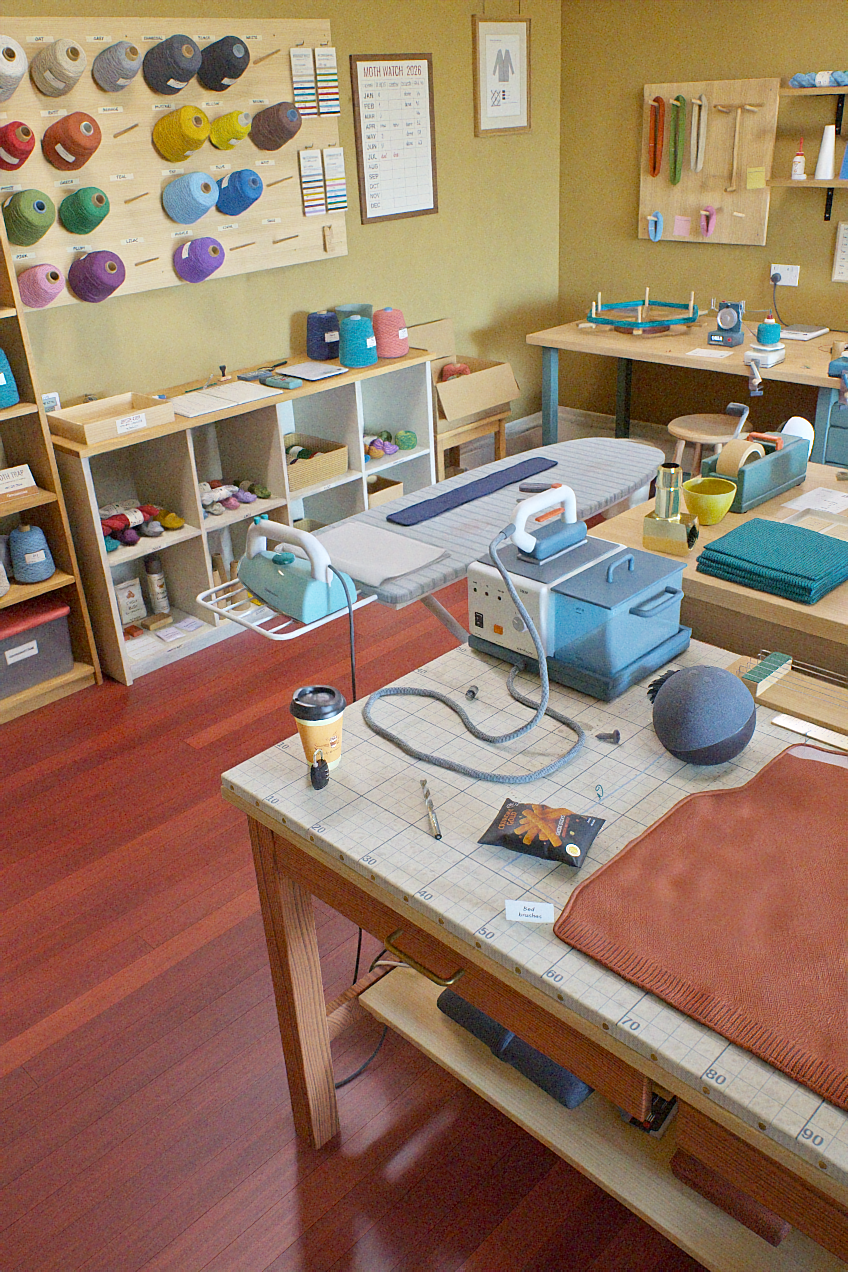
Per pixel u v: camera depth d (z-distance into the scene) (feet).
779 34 12.953
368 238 13.582
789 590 5.692
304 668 11.442
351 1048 6.843
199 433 12.489
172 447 11.192
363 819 4.701
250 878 8.390
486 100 14.297
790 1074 3.368
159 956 7.668
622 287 15.777
